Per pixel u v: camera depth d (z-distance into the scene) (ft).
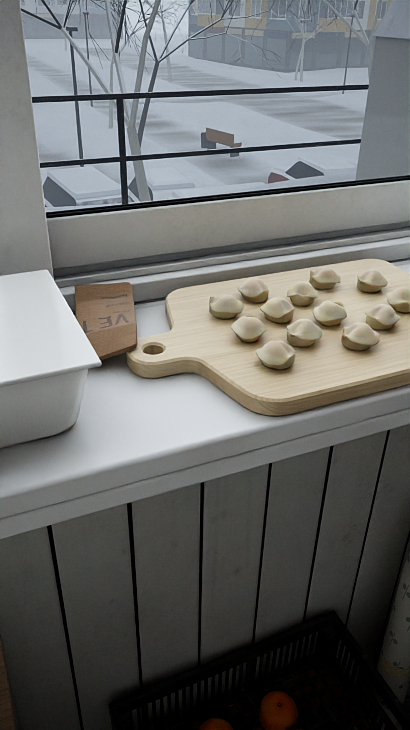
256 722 3.226
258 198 2.180
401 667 3.315
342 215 2.363
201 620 3.011
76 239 1.984
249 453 1.494
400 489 3.139
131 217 2.022
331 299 1.976
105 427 1.453
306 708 3.727
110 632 2.765
